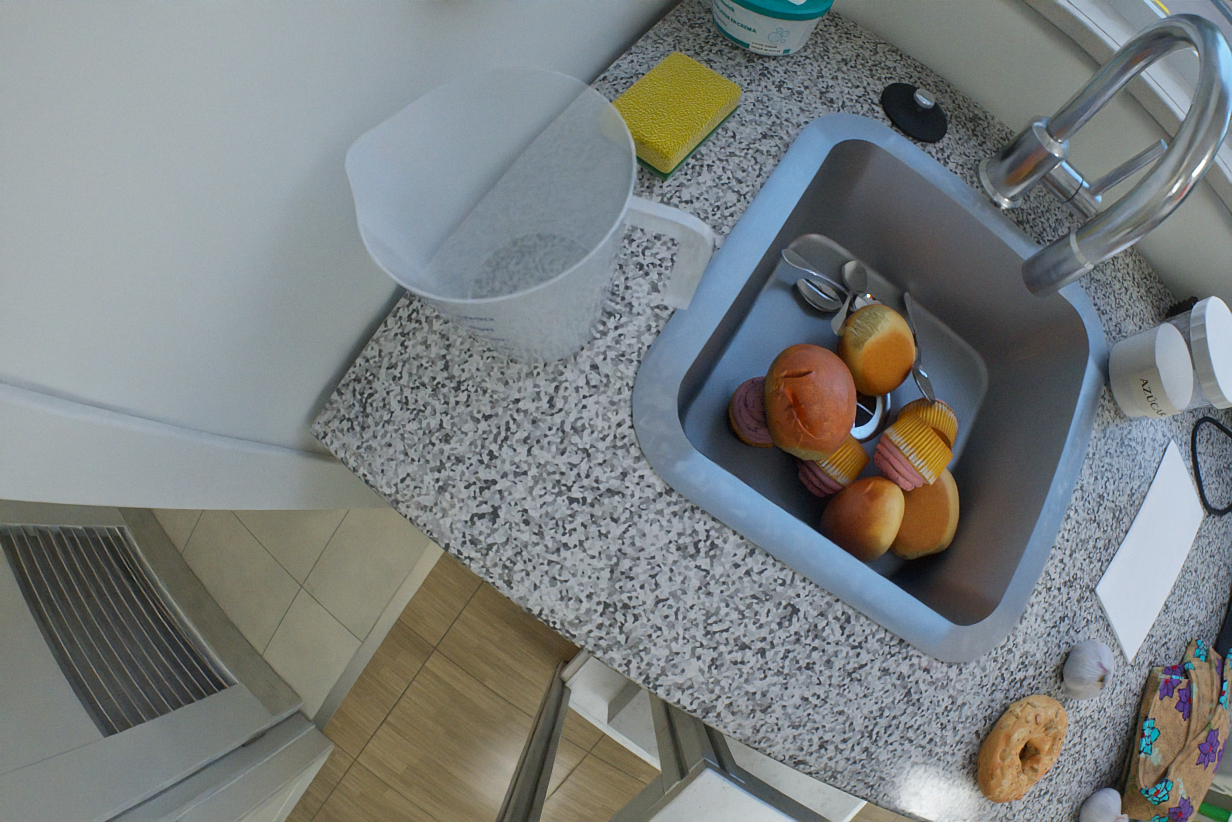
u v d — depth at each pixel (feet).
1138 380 0.930
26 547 2.352
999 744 0.824
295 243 0.795
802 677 0.955
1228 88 0.291
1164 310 1.118
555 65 1.137
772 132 1.212
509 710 3.588
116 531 3.251
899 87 1.230
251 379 0.873
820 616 0.982
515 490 1.043
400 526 3.889
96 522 3.010
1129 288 1.132
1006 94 1.186
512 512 1.035
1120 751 0.831
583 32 1.129
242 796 2.243
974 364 1.569
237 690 3.016
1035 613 0.956
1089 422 1.044
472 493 1.043
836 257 1.647
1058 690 0.905
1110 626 0.929
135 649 2.721
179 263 0.583
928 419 1.339
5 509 2.058
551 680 3.311
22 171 0.284
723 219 1.159
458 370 1.094
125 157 0.411
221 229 0.626
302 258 0.833
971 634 0.950
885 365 1.390
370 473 1.051
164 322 0.608
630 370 1.090
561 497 1.040
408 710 3.574
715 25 1.288
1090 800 0.771
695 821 0.861
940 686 0.934
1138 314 1.114
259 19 0.462
